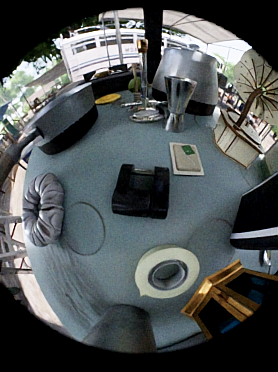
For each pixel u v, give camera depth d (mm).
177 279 58
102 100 216
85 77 186
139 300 55
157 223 95
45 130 88
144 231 92
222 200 99
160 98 177
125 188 84
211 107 150
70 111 98
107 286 63
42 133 88
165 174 88
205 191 106
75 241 86
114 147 138
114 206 81
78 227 93
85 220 97
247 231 54
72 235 89
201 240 83
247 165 113
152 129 152
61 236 87
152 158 127
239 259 59
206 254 75
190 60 72
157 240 88
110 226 95
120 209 81
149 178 116
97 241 88
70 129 120
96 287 61
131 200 80
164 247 74
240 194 99
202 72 83
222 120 114
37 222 66
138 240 88
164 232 91
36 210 93
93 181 117
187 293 54
